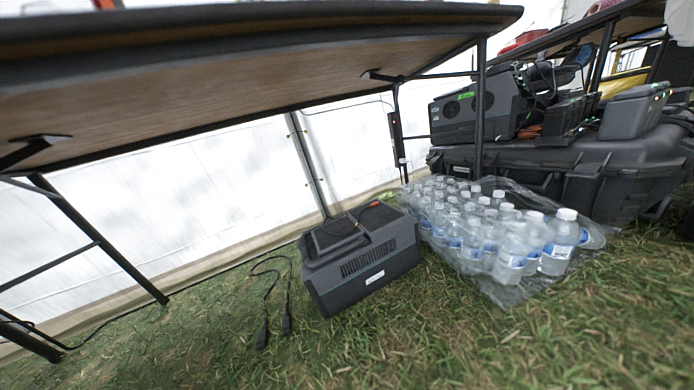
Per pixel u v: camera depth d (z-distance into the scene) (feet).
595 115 1.813
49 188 1.608
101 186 1.973
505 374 0.927
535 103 1.873
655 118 1.286
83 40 0.566
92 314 2.267
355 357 1.225
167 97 1.138
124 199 2.096
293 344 1.423
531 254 1.307
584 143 1.469
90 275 2.152
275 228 3.034
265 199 2.832
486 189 2.466
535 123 2.207
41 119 0.908
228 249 2.802
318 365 1.234
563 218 1.177
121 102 1.013
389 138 3.455
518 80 1.967
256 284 2.269
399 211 1.716
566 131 1.551
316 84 1.831
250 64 1.069
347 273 1.471
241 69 1.094
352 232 1.584
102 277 2.211
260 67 1.143
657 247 1.292
